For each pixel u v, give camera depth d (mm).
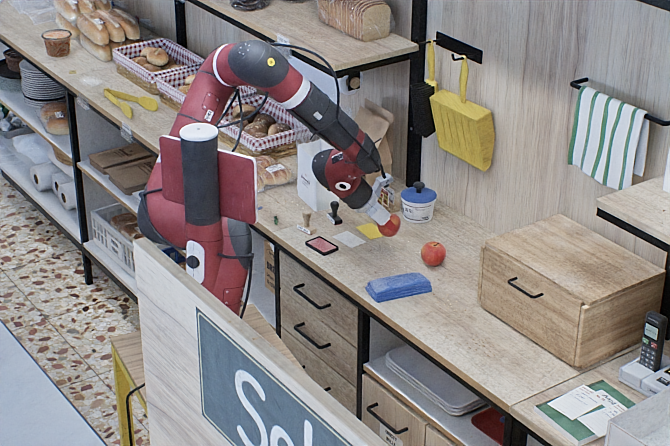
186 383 1534
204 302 1423
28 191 5259
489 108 3352
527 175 3296
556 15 3041
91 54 4706
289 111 2942
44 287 4938
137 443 4056
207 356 1455
